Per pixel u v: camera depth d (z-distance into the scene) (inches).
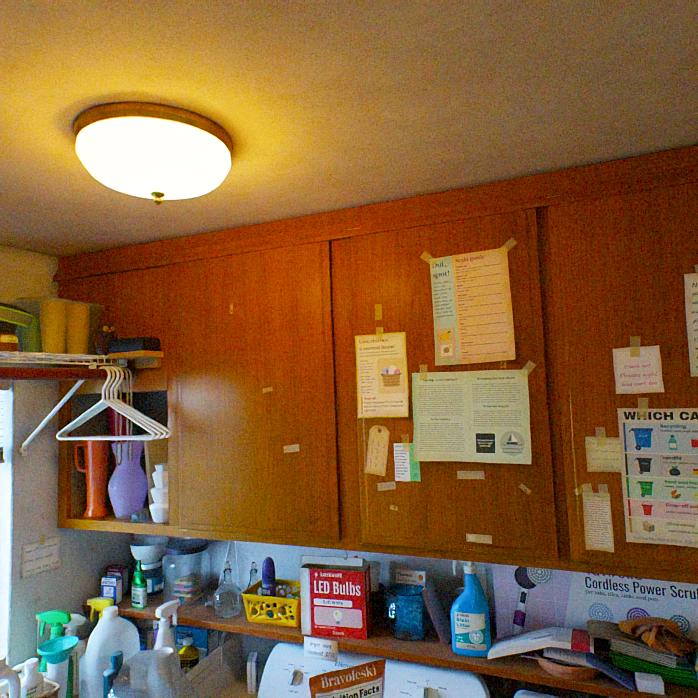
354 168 50.06
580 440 49.88
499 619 62.15
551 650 55.71
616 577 57.99
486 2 29.24
